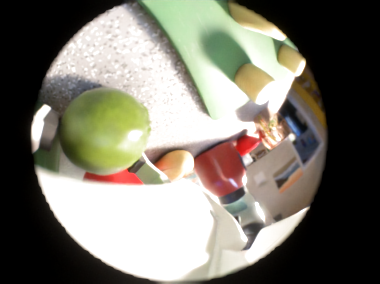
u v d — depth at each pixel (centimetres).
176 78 7.9
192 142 20.9
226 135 25.7
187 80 8.4
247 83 6.9
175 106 10.8
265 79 5.4
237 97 11.2
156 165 20.5
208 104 10.7
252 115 21.2
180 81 8.3
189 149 23.8
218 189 23.7
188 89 9.4
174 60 6.3
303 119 224.7
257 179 166.6
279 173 142.2
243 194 22.1
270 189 143.1
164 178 8.4
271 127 17.7
